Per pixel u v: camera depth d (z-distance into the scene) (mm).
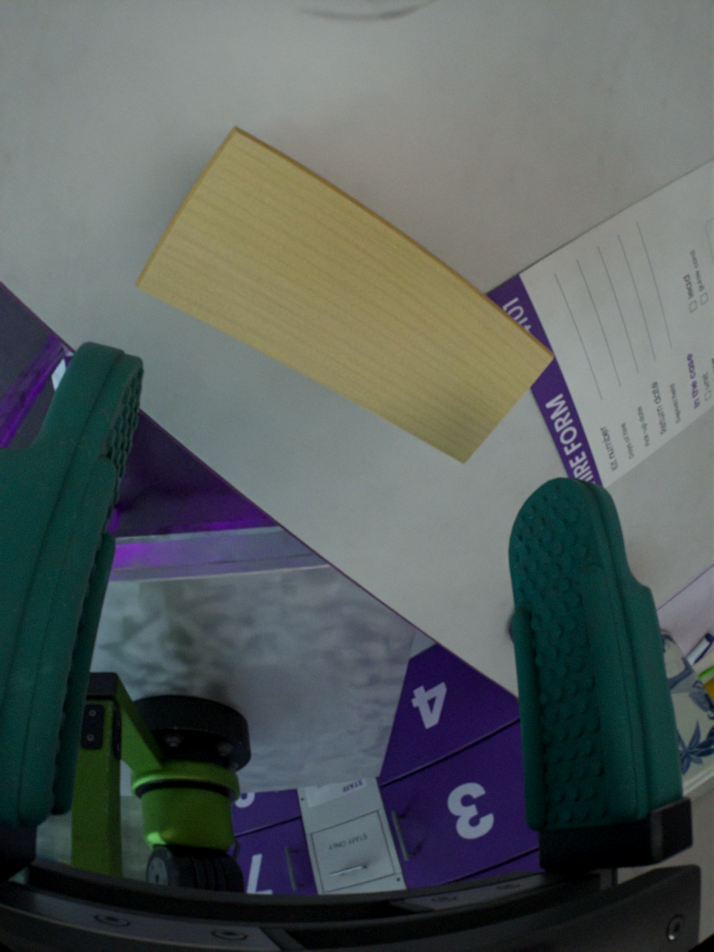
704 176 180
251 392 207
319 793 1033
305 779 742
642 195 184
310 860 919
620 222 190
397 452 238
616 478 279
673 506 312
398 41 136
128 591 428
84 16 107
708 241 201
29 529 53
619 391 243
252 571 443
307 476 236
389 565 280
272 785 739
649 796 62
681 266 208
